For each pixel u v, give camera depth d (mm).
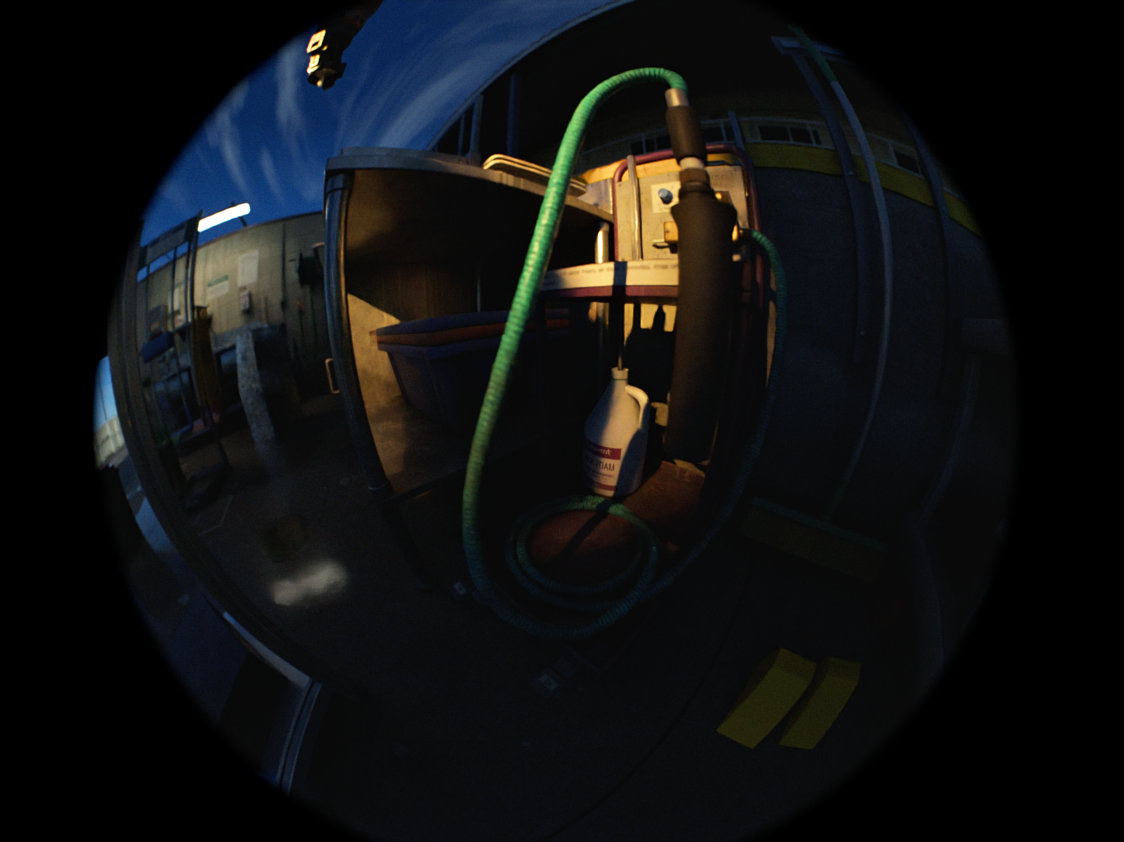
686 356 234
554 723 257
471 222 575
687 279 208
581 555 466
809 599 371
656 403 805
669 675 325
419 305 996
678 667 337
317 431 1371
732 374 269
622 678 336
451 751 178
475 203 455
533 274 225
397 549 624
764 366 499
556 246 875
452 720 240
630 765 163
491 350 595
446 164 293
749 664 292
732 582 499
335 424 1480
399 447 594
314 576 460
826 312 378
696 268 196
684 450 263
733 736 158
